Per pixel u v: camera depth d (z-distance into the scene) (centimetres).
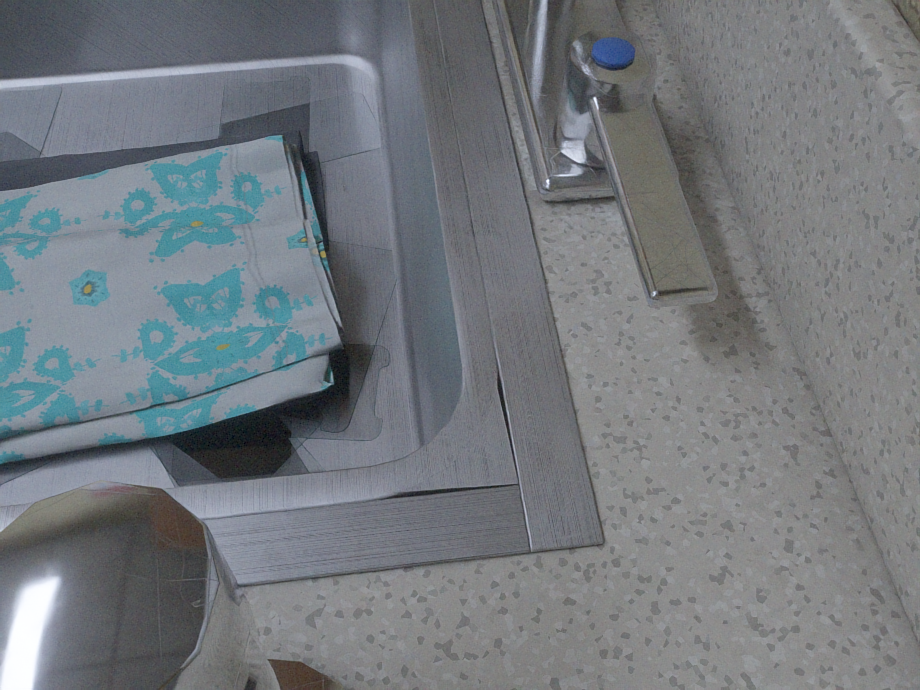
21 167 58.4
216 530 27.0
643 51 32.6
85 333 50.6
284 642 25.2
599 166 34.4
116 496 13.0
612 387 30.2
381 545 26.7
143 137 63.3
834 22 26.1
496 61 40.2
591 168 34.5
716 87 35.5
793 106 29.2
